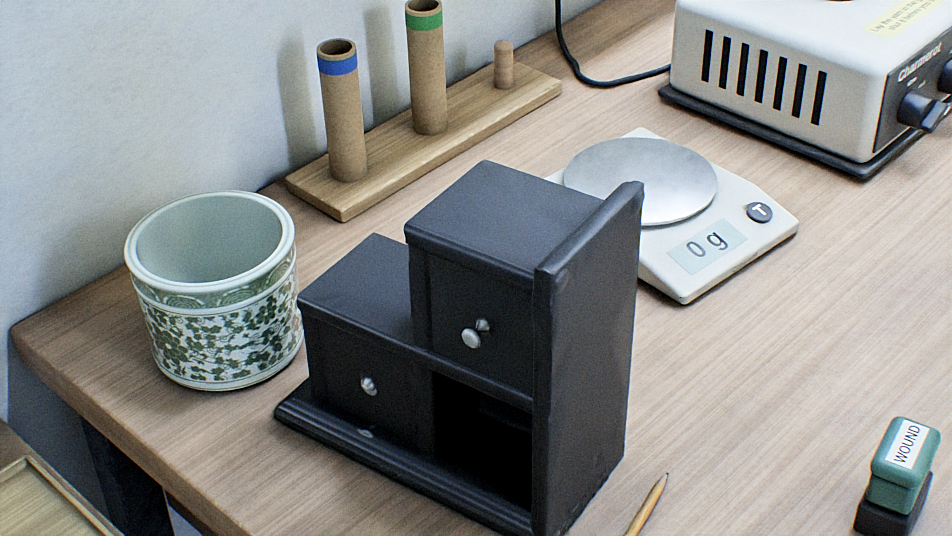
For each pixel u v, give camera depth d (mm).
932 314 992
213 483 881
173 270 998
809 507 842
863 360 953
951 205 1106
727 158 1180
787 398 924
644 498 854
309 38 1146
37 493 982
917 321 986
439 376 830
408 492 867
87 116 1005
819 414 910
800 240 1075
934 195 1119
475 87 1273
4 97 944
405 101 1277
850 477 861
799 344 970
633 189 744
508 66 1254
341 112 1101
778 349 967
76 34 967
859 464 870
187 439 916
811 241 1073
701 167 1103
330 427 895
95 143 1021
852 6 1162
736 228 1055
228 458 900
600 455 840
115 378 972
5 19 919
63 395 1005
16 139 966
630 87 1291
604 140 1213
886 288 1019
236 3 1068
